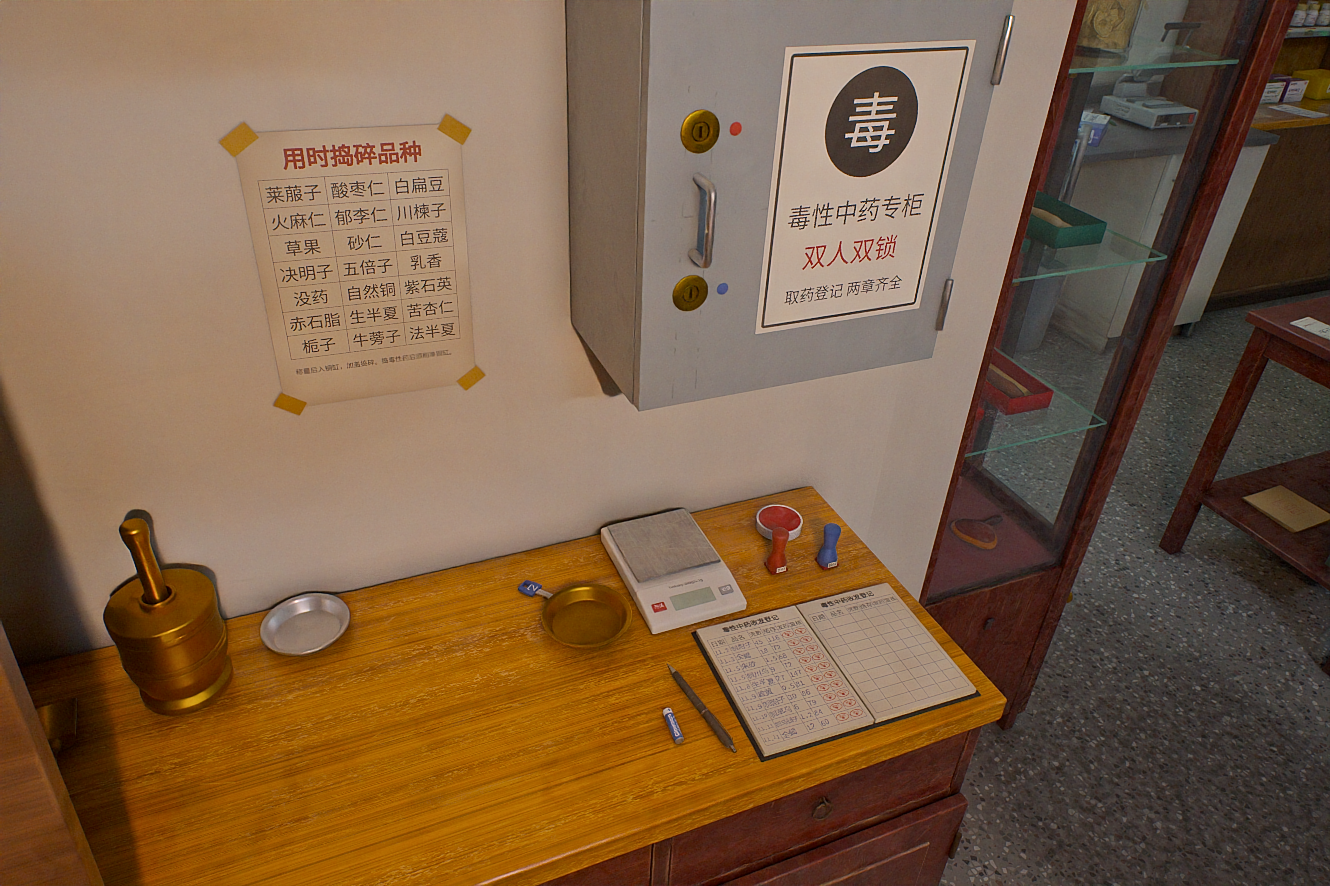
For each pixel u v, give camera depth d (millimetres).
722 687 1046
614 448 1210
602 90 838
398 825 887
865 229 902
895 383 1352
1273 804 1972
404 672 1049
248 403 983
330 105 860
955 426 1456
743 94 777
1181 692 2228
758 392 1257
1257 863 1853
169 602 944
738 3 734
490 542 1212
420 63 871
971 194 1218
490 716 1001
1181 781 2012
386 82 869
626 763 957
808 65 785
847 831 1110
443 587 1169
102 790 907
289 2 804
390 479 1101
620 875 965
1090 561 2631
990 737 2092
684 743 981
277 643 1073
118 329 892
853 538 1284
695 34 733
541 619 1100
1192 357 3747
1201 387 3535
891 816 1135
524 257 1017
